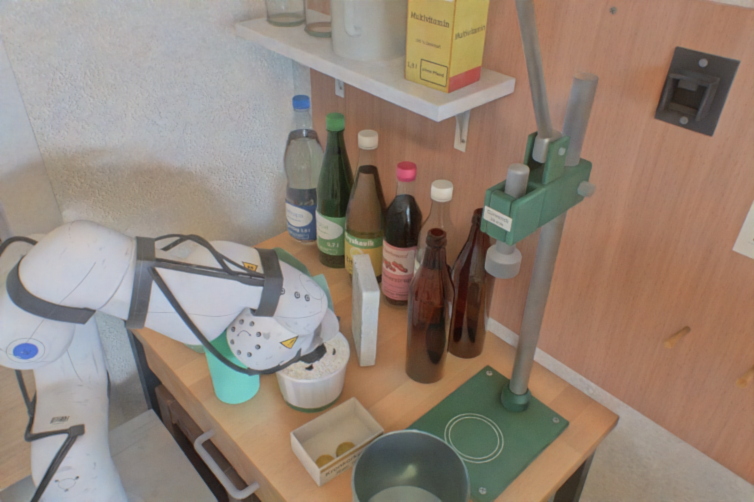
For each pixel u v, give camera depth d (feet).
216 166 3.837
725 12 1.979
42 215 3.200
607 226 2.588
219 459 3.358
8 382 6.979
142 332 3.357
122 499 2.596
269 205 4.282
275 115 3.983
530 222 2.096
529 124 2.683
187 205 3.814
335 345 2.942
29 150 3.022
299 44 2.942
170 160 3.599
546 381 3.138
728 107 2.074
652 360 2.679
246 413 2.921
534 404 2.962
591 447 2.825
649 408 2.790
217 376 2.862
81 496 2.366
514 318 3.214
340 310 3.545
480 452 2.729
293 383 2.786
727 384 2.463
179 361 3.187
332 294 3.662
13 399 6.783
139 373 3.783
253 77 3.746
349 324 3.449
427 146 3.208
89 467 2.330
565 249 2.796
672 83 2.110
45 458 2.270
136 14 3.119
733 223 2.205
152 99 3.365
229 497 3.379
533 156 2.089
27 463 6.139
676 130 2.227
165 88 3.389
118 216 3.525
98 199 3.399
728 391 2.472
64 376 2.530
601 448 3.167
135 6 3.099
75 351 2.517
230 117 3.755
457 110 2.448
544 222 2.173
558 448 2.807
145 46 3.217
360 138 3.220
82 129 3.178
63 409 2.408
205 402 2.970
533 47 1.739
